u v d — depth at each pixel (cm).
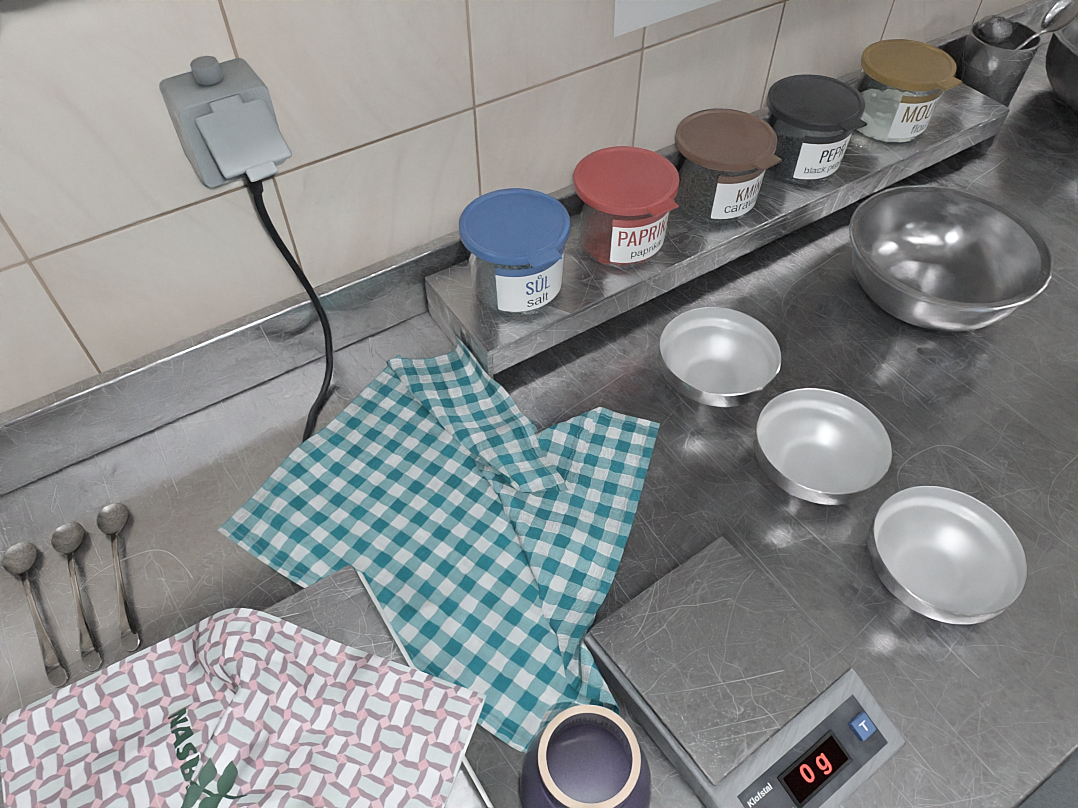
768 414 76.5
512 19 76.9
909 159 99.5
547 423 80.0
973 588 67.5
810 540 71.5
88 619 67.2
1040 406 81.0
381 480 75.6
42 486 75.6
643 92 92.8
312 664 53.5
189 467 76.8
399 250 88.3
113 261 70.9
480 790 50.8
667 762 59.8
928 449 77.7
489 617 67.0
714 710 58.0
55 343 73.0
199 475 76.3
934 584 68.3
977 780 58.9
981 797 58.2
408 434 79.1
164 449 78.2
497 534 71.9
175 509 73.9
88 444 76.5
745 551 70.9
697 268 89.2
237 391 82.4
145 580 69.4
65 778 49.1
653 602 63.3
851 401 75.7
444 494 74.6
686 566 65.3
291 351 82.8
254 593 68.6
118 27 59.1
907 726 61.3
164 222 71.1
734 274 93.7
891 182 100.8
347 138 75.6
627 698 60.6
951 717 61.8
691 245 88.4
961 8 116.9
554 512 72.7
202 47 63.2
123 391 74.7
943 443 78.2
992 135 107.7
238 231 75.7
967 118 104.1
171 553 71.0
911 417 80.2
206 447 78.3
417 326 88.6
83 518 73.3
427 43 73.7
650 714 58.7
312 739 50.5
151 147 66.1
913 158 99.8
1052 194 103.0
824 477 75.3
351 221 82.1
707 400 77.0
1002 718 61.7
